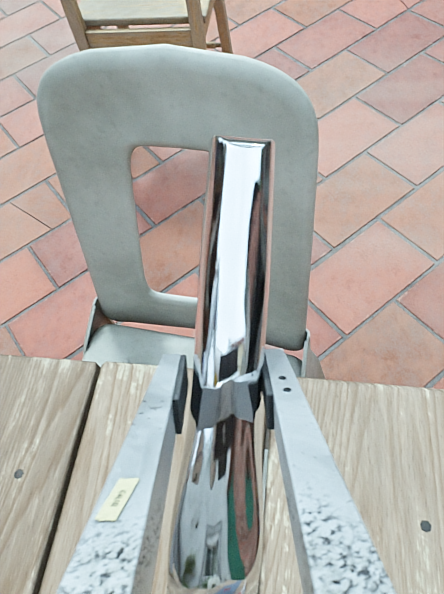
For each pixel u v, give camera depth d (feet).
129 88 1.630
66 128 1.794
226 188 0.470
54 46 6.768
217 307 0.466
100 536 0.297
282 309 2.277
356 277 4.302
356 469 1.031
